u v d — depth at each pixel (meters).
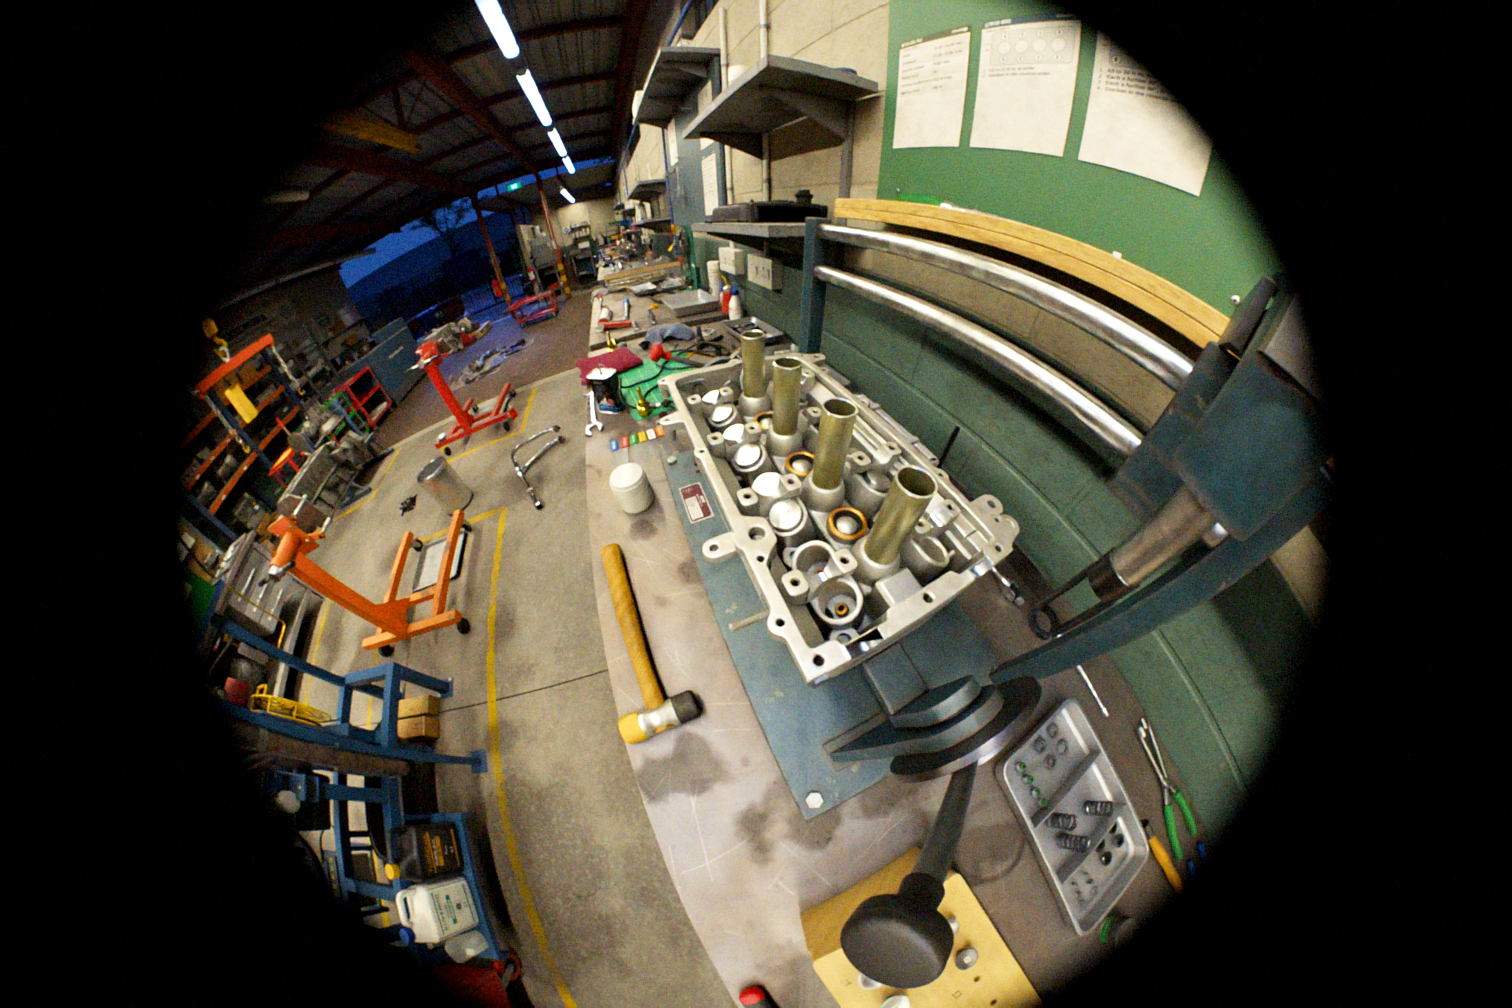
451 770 0.740
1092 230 0.180
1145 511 0.128
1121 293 0.150
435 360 1.676
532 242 5.708
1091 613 0.098
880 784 0.265
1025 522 0.452
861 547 0.224
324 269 2.135
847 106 0.367
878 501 0.269
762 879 0.201
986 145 0.224
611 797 0.804
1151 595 0.131
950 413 0.551
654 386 0.814
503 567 1.438
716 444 0.285
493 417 2.187
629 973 0.338
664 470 0.590
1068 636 0.218
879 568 0.212
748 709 0.332
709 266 1.298
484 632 1.188
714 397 0.365
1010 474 0.460
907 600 0.181
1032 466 0.414
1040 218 0.229
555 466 1.969
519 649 1.155
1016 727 0.117
